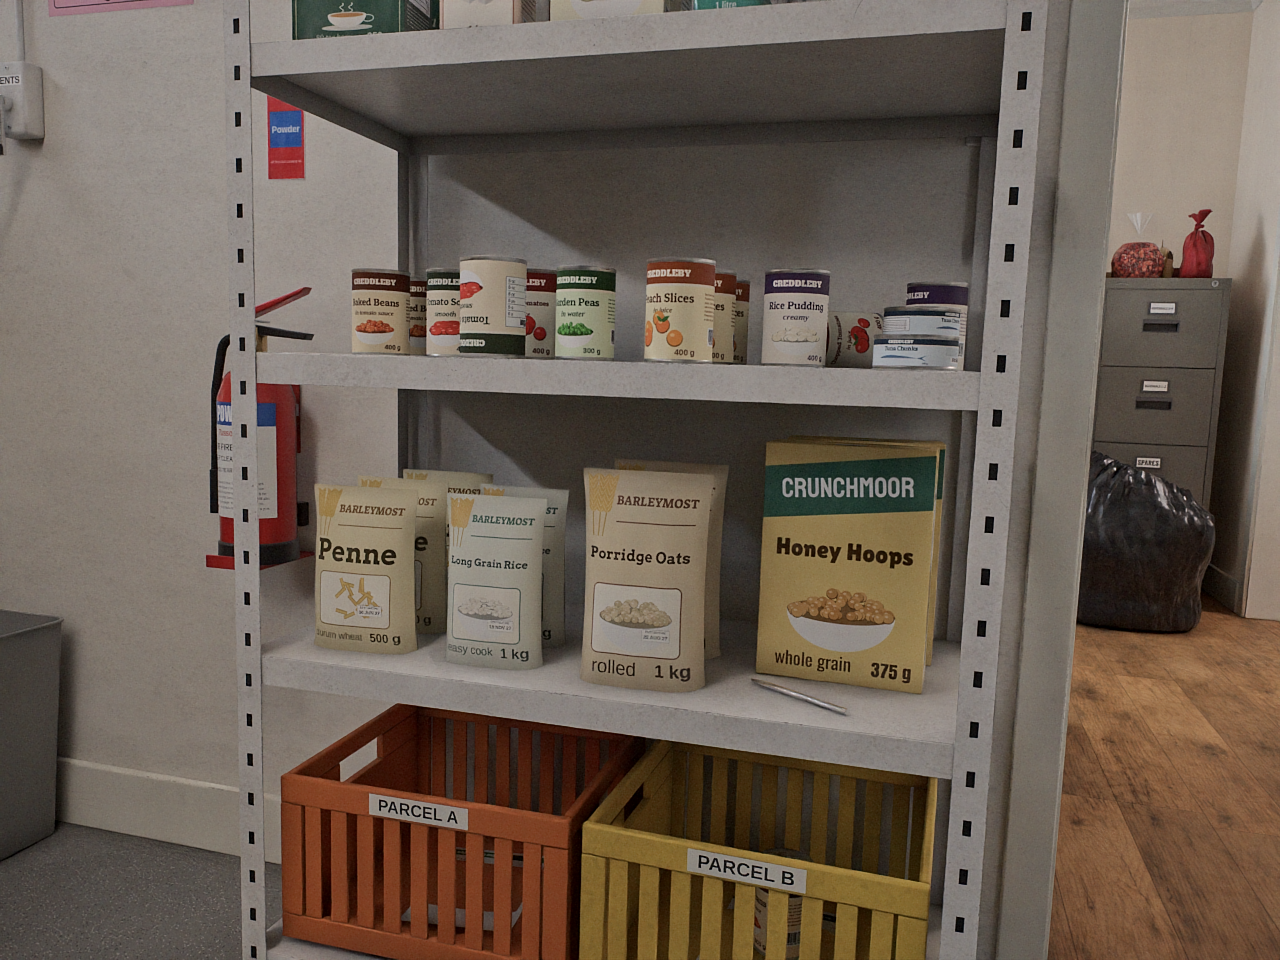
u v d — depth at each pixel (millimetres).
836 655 1106
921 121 1249
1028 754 1304
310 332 1562
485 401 1489
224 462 1470
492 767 1553
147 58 1593
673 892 1063
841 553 1091
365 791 1160
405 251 1465
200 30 1559
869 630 1090
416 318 1320
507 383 1024
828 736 968
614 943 1092
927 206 1281
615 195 1397
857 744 961
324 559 1175
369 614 1162
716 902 1048
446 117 1326
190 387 1638
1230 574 3927
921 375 907
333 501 1183
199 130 1580
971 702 923
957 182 1267
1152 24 4209
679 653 1054
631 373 985
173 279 1624
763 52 1019
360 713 1612
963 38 959
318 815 1184
